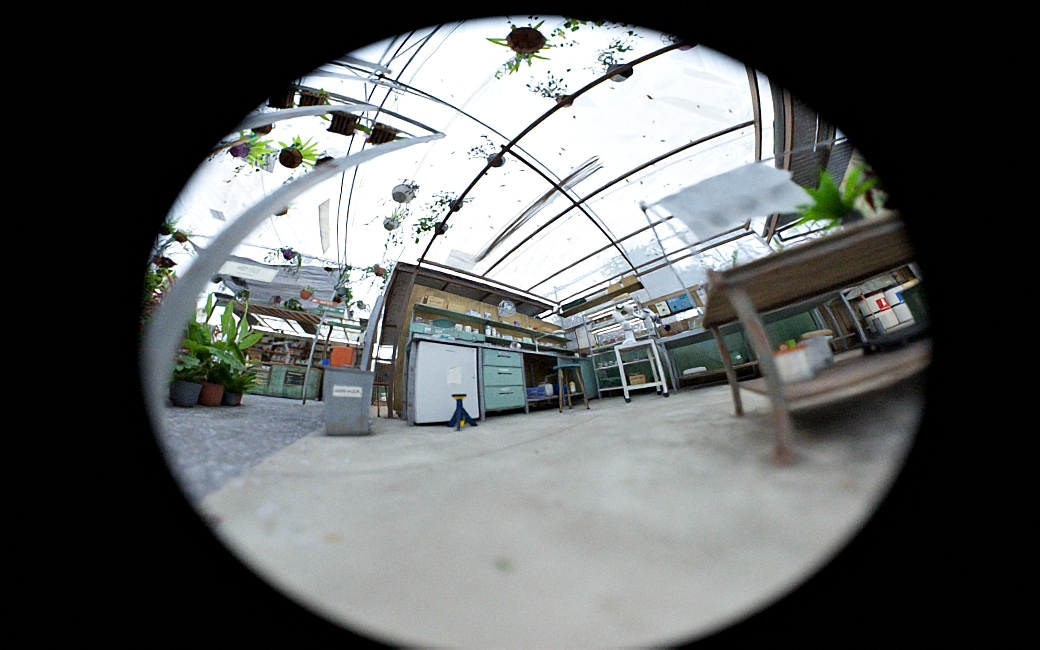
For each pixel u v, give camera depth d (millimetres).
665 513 161
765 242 1424
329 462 306
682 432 538
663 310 2274
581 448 602
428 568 74
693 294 2022
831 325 788
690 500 171
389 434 810
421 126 515
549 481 362
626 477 323
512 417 1658
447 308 2143
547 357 2577
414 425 1154
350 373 759
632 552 99
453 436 891
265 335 2438
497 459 544
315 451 344
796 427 208
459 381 1486
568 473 399
